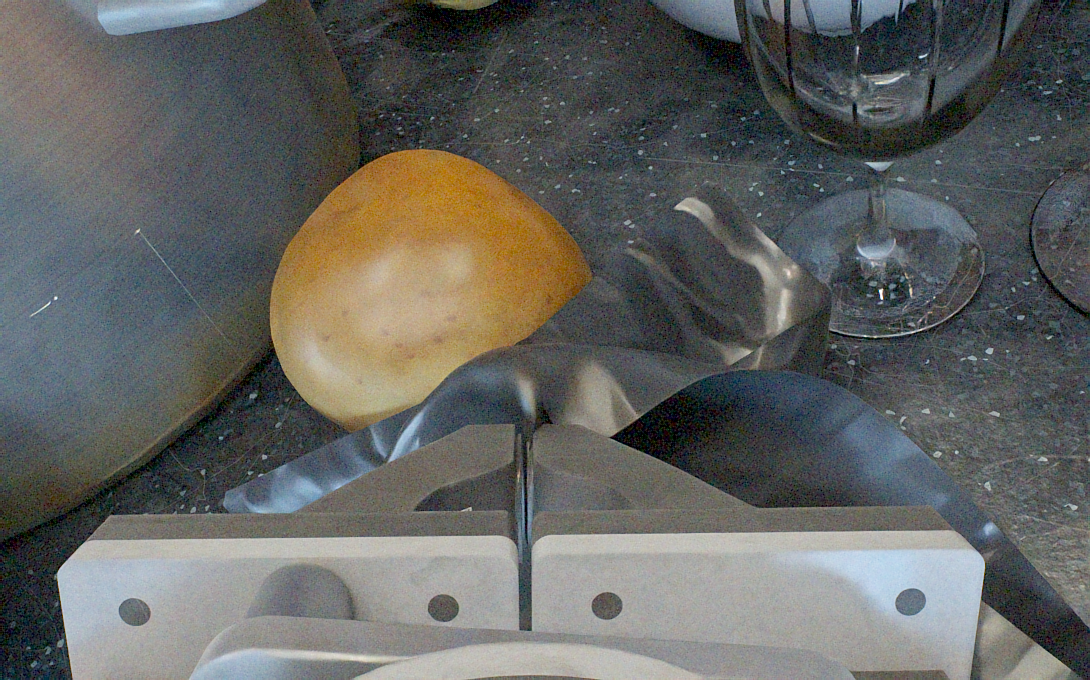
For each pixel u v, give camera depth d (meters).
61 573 0.090
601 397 0.170
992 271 0.275
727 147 0.332
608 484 0.135
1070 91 0.309
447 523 0.097
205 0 0.229
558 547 0.092
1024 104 0.311
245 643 0.074
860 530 0.095
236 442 0.304
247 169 0.291
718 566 0.091
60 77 0.233
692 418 0.186
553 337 0.235
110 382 0.277
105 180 0.251
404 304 0.229
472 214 0.238
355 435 0.233
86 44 0.236
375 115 0.393
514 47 0.399
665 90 0.358
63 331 0.260
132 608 0.091
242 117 0.287
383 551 0.091
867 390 0.261
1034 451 0.239
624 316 0.247
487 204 0.242
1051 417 0.244
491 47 0.403
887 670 0.095
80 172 0.245
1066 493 0.231
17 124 0.229
